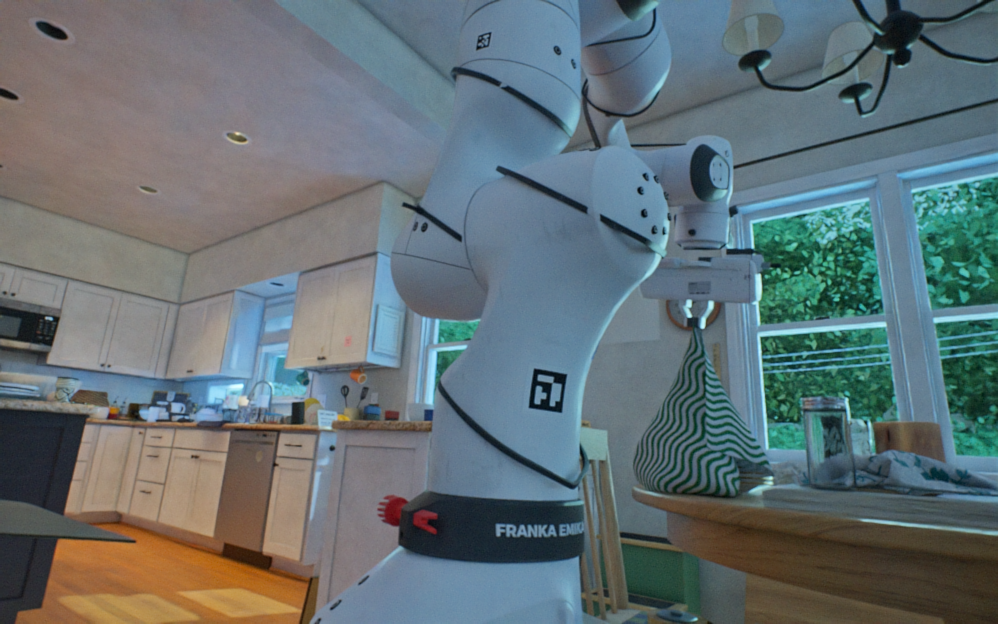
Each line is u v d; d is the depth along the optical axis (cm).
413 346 390.7
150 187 445.3
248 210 469.0
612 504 137.6
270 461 359.0
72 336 498.8
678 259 94.1
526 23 42.8
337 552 202.6
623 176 34.0
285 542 331.2
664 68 68.9
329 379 443.7
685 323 94.0
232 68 290.2
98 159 395.0
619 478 278.3
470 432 35.4
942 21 99.4
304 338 423.7
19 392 219.1
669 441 85.3
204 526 389.6
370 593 32.3
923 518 55.5
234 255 523.7
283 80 297.6
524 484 34.2
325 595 199.9
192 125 345.4
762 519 60.7
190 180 419.7
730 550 71.2
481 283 40.3
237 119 336.3
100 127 353.3
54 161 401.4
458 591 31.1
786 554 63.6
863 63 138.2
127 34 269.6
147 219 500.5
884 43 107.7
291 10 212.4
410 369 386.9
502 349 35.8
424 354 388.9
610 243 33.7
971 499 57.2
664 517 260.5
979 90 224.9
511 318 35.7
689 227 90.7
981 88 224.7
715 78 278.2
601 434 141.4
